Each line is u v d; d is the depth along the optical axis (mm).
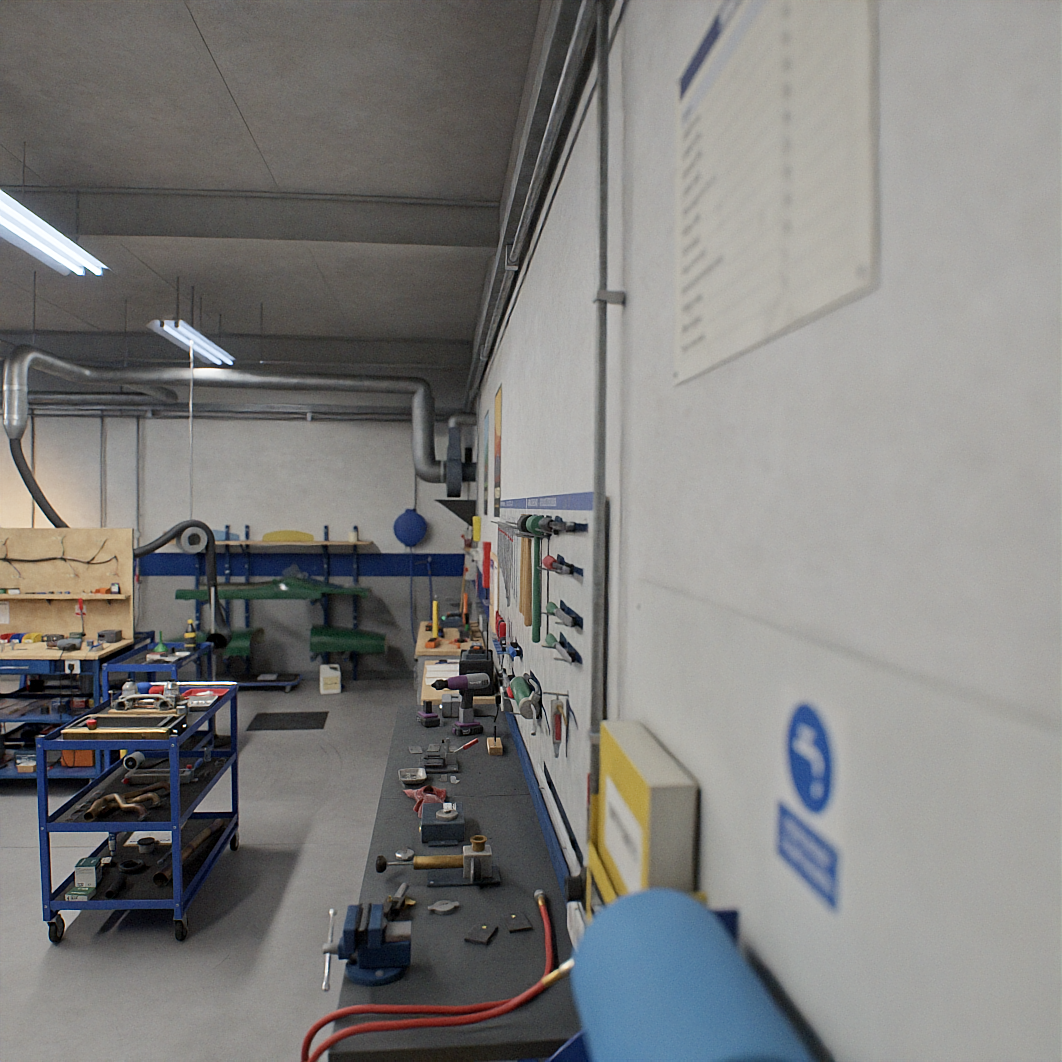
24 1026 2622
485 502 5467
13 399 5250
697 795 908
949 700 456
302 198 4231
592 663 1370
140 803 3247
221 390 8054
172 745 3144
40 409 7850
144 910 3461
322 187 4108
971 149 457
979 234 452
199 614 8051
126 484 7971
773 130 734
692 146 977
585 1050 1225
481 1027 1379
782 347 726
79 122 3345
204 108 3251
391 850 2113
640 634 1177
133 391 7952
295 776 5291
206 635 7425
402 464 8289
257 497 8128
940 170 488
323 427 8184
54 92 3083
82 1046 2538
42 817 3094
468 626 5595
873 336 570
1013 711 415
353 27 2692
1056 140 390
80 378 6203
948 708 456
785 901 670
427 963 1579
